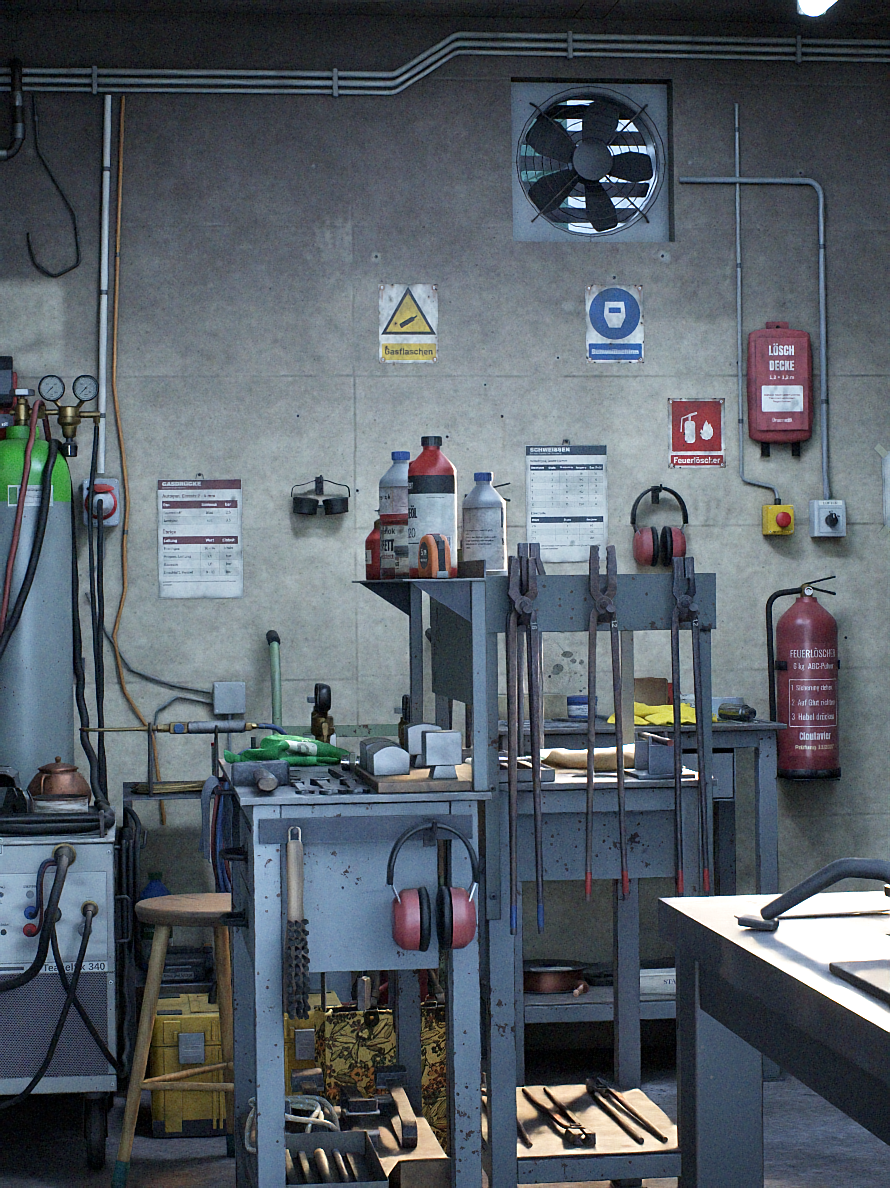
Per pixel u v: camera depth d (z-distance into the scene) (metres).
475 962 3.989
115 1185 4.927
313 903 4.006
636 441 6.389
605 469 6.375
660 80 6.414
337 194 6.288
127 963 5.433
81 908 5.017
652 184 6.421
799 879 6.447
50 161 6.196
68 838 5.040
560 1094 4.812
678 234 6.402
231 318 6.255
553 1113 4.555
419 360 6.314
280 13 6.262
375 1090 5.100
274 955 3.948
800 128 6.443
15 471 5.910
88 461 6.210
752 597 6.429
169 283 6.235
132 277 6.223
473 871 3.937
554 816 4.365
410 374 6.313
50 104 6.195
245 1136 4.473
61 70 6.179
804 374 6.398
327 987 5.942
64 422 6.008
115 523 6.168
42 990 5.015
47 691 5.931
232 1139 5.189
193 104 6.241
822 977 2.329
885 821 6.476
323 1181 4.143
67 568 5.991
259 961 3.945
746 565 6.427
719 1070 2.839
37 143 6.182
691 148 6.406
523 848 4.358
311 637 6.282
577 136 6.641
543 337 6.357
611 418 6.380
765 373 6.385
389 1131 4.594
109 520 6.167
